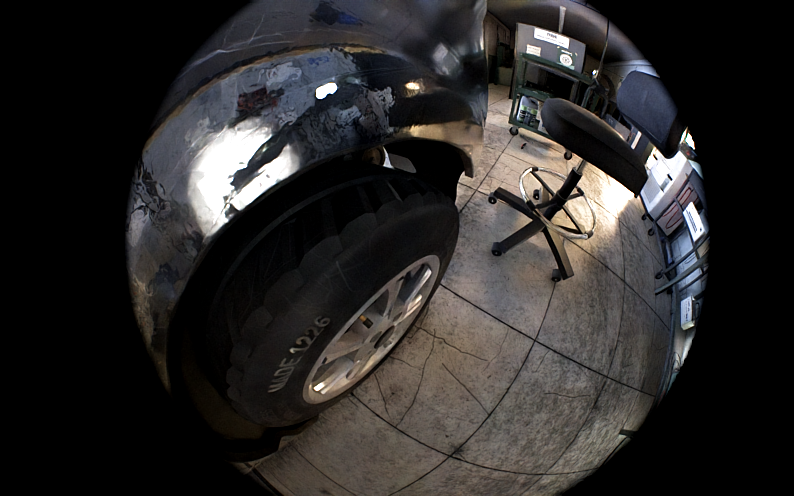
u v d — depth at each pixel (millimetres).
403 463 273
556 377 398
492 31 1964
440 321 605
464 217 851
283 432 122
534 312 569
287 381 93
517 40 1200
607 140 179
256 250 84
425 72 61
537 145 1251
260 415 62
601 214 778
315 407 184
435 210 199
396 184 166
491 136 1329
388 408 432
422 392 464
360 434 358
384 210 129
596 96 476
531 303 591
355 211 115
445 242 317
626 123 1057
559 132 265
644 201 643
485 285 660
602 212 787
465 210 874
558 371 410
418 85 62
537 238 745
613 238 669
